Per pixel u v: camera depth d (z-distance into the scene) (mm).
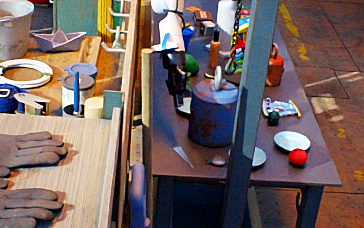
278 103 2385
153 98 2345
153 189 2813
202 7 3208
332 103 4235
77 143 1160
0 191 1004
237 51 2740
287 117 2310
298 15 5617
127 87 1666
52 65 2414
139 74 4352
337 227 3115
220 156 2023
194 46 2783
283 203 3243
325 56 4895
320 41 5149
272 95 2449
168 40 2030
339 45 5109
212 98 2013
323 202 3280
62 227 960
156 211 2055
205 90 2052
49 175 1069
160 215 2064
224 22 2661
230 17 2647
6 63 2342
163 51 2022
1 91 2092
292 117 2314
